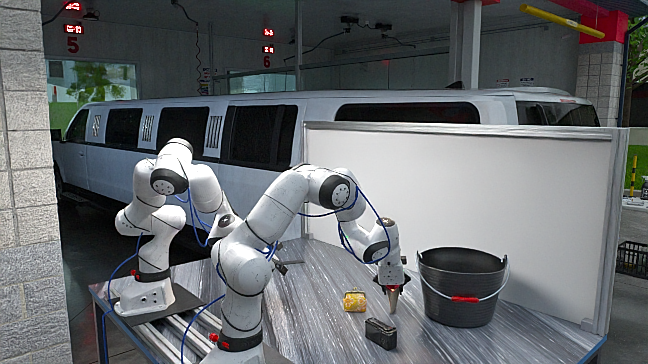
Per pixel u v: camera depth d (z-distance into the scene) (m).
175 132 4.639
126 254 5.223
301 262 2.386
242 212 3.816
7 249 2.274
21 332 2.353
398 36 11.545
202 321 1.675
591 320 1.633
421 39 11.538
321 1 7.927
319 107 3.216
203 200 1.554
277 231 1.225
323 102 3.203
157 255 1.703
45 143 2.333
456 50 5.407
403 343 1.548
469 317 1.633
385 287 1.790
